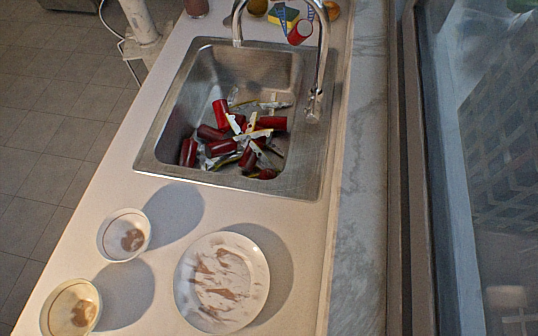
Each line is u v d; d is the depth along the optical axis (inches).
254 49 38.71
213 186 29.07
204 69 41.34
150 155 31.17
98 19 100.22
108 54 90.77
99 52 91.50
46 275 25.57
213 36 40.41
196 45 39.53
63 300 23.45
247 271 24.73
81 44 94.00
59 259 26.22
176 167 30.26
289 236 26.21
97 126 76.73
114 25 97.98
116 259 24.36
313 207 27.44
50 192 67.70
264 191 28.34
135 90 82.41
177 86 35.95
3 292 56.99
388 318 14.07
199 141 39.98
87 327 22.80
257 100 41.84
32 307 24.29
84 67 88.44
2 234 63.12
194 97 39.49
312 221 26.78
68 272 25.61
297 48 38.15
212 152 35.60
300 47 38.16
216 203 28.16
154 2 103.29
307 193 28.06
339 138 27.95
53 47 94.10
